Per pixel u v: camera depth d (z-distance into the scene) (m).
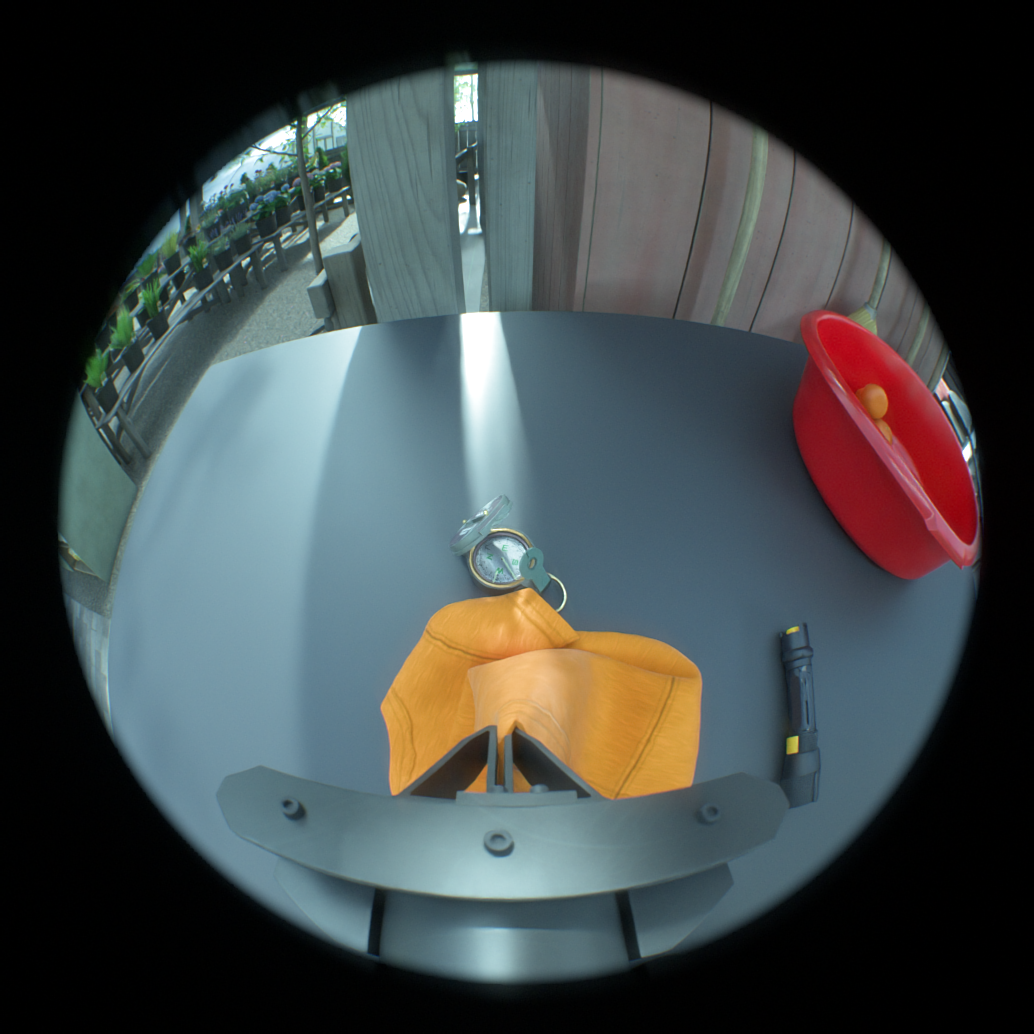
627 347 0.469
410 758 0.233
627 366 0.447
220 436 0.395
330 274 0.661
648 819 0.053
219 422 0.410
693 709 0.221
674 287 0.633
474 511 0.339
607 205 0.495
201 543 0.317
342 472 0.361
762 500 0.349
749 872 0.167
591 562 0.315
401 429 0.388
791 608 0.290
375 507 0.340
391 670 0.268
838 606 0.288
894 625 0.269
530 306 0.740
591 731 0.226
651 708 0.226
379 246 0.467
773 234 0.477
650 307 0.680
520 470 0.361
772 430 0.402
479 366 0.441
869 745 0.207
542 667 0.184
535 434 0.384
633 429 0.391
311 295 0.666
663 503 0.345
